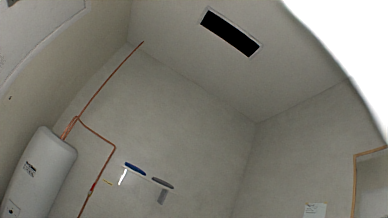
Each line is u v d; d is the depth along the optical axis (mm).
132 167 1289
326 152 1150
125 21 1678
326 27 148
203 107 2197
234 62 1752
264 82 1809
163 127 1866
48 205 828
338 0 116
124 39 1965
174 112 1995
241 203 1746
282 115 2021
